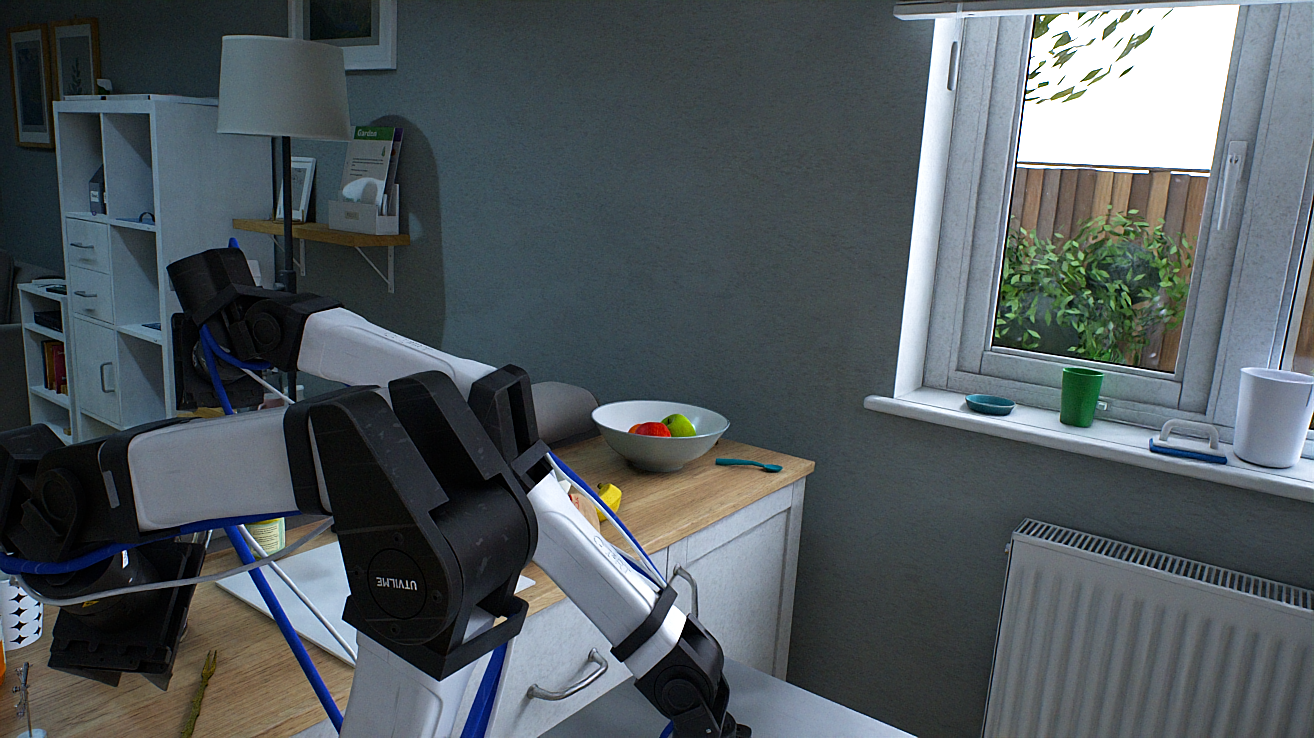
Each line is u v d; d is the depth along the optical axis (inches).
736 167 78.56
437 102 99.89
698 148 80.59
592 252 89.48
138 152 118.81
